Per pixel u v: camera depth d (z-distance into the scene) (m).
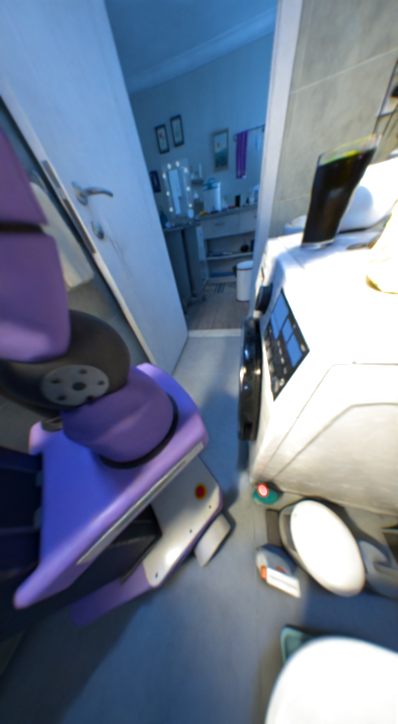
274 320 0.291
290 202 0.938
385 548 0.589
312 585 0.553
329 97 0.724
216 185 2.157
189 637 0.522
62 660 0.535
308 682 0.247
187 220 4.043
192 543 0.493
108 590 0.449
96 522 0.213
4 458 0.239
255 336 0.426
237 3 2.227
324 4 0.623
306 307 0.185
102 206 0.661
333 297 0.189
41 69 0.483
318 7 0.627
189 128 3.138
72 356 0.140
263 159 0.879
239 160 3.105
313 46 0.667
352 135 0.773
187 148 3.294
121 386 0.206
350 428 0.237
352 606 0.522
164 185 3.701
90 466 0.263
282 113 0.754
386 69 0.676
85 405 0.163
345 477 0.406
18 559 0.188
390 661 0.253
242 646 0.501
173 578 0.601
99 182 0.649
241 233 2.537
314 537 0.451
